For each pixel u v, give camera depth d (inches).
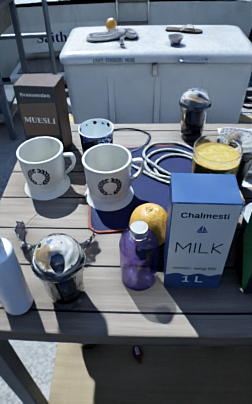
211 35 87.19
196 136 34.61
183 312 21.33
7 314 21.56
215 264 20.74
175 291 22.48
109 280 23.29
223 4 131.87
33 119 31.69
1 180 83.50
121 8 134.24
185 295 22.22
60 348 42.22
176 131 36.80
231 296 22.01
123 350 41.83
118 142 35.59
